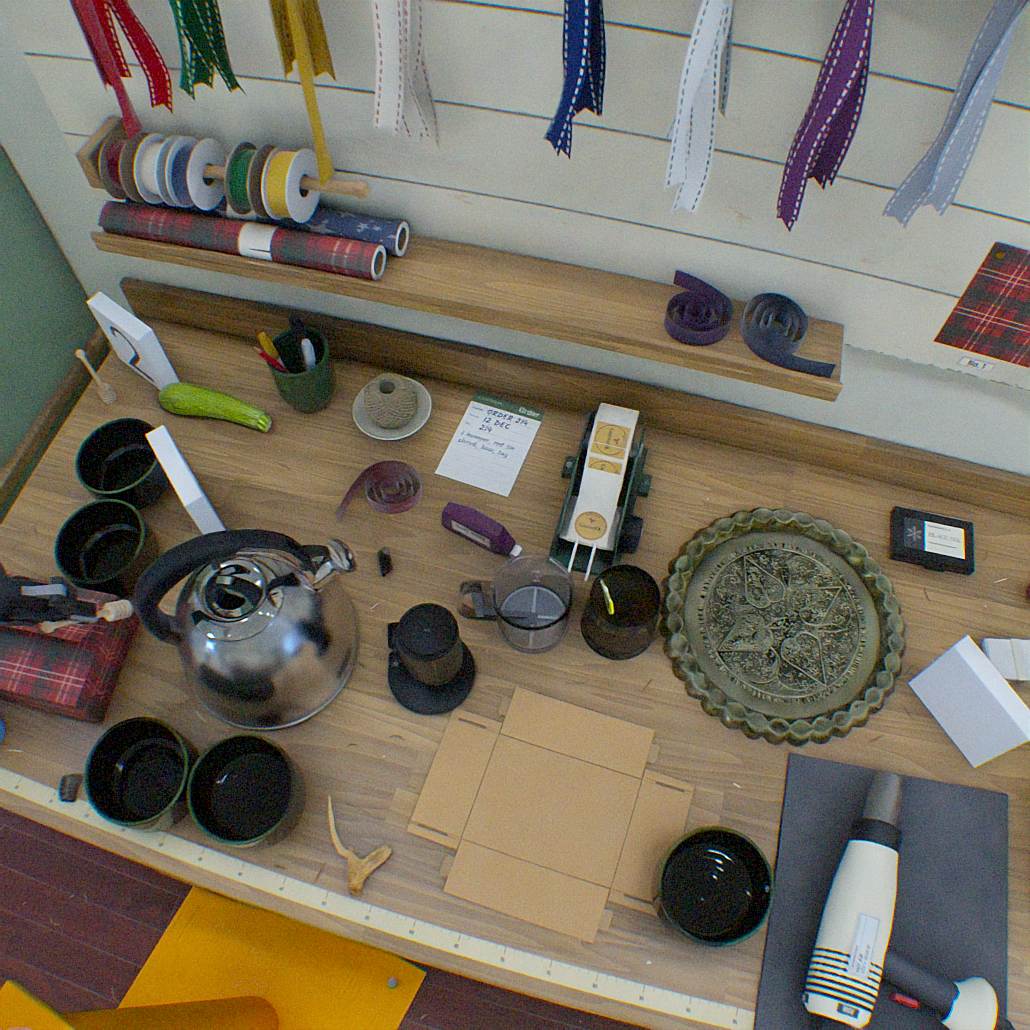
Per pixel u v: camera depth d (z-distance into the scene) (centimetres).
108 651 94.5
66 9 80.9
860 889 79.3
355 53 77.8
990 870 85.7
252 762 91.0
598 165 82.0
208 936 160.5
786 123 72.0
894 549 104.9
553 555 105.1
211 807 88.0
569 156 74.8
